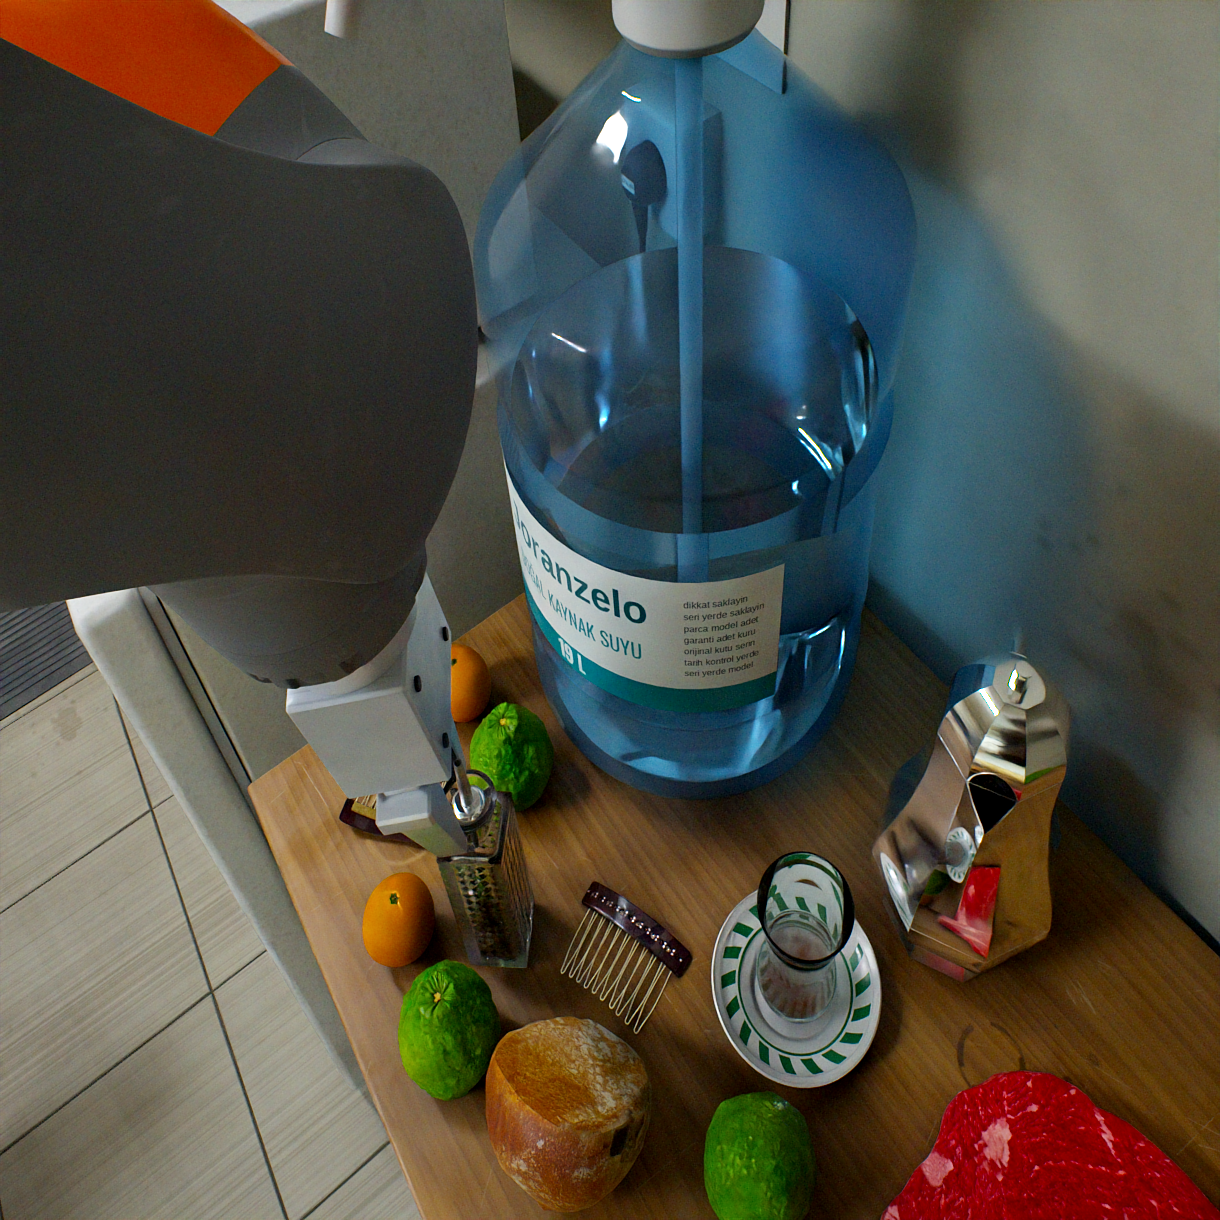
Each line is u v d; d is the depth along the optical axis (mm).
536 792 699
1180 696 586
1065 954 626
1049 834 553
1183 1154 555
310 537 237
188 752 853
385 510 259
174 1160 1323
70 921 1544
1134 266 506
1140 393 531
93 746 1740
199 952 1498
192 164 193
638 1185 569
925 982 624
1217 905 624
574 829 708
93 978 1485
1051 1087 562
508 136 802
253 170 205
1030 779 503
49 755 1736
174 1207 1288
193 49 248
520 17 960
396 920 626
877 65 601
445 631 480
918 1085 588
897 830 592
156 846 1611
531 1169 509
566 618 620
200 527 207
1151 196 484
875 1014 598
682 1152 578
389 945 626
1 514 173
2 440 167
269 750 911
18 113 166
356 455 236
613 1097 533
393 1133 597
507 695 783
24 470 172
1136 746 631
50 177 168
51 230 167
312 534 237
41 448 172
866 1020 598
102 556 194
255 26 647
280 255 207
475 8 733
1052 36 497
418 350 251
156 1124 1352
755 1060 589
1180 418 516
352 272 225
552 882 686
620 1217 561
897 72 590
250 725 882
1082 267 532
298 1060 1388
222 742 887
